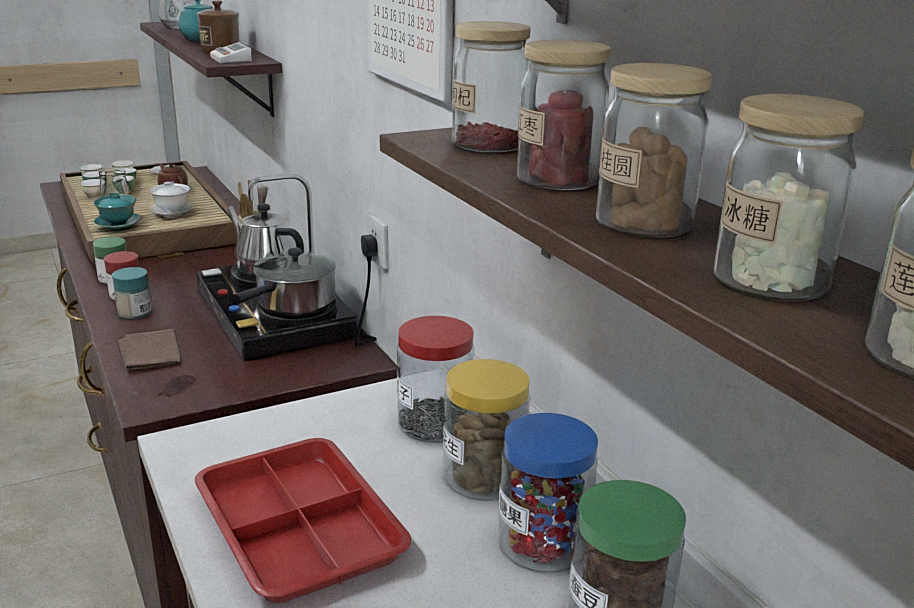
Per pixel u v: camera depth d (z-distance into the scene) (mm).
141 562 1903
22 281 3941
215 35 2098
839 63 725
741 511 921
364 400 1385
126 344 1736
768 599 908
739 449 908
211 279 1942
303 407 1362
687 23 870
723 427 924
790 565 872
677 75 744
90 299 1945
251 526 1070
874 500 769
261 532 1081
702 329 639
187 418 1531
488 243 1307
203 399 1572
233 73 1983
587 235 785
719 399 922
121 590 2214
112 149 4272
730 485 929
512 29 986
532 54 869
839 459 795
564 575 1035
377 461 1236
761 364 594
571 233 789
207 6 2269
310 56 1853
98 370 2075
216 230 2224
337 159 1814
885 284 563
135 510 1804
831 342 603
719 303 657
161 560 1626
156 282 2038
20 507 2502
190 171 2645
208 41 2107
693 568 982
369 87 1603
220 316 1821
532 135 892
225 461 1228
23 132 4068
